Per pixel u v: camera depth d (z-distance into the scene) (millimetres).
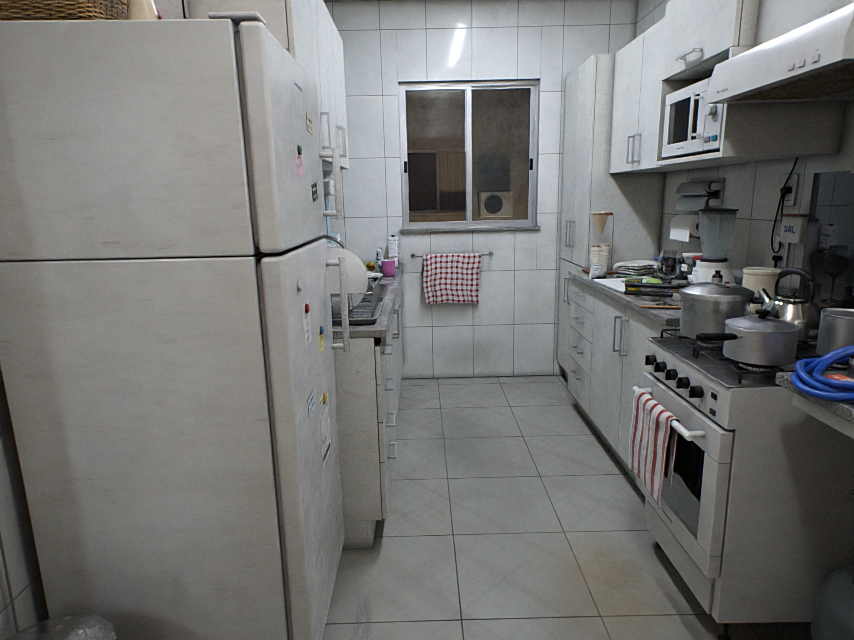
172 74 1126
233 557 1368
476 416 3380
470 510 2373
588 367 3040
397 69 3642
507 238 3892
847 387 1193
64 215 1184
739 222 2487
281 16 1725
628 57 2883
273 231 1197
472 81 3712
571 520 2286
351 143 3739
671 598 1841
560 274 3914
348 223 3855
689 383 1673
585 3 3573
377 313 2199
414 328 4025
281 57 1252
